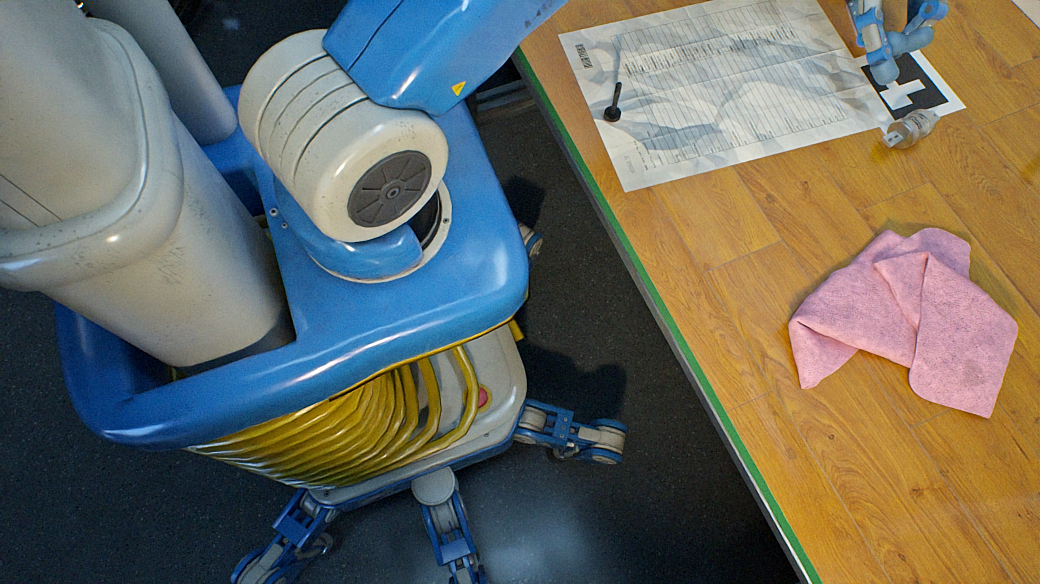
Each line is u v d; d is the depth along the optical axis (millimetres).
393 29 398
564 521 1179
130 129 356
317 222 426
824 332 535
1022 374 541
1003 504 499
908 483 504
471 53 412
